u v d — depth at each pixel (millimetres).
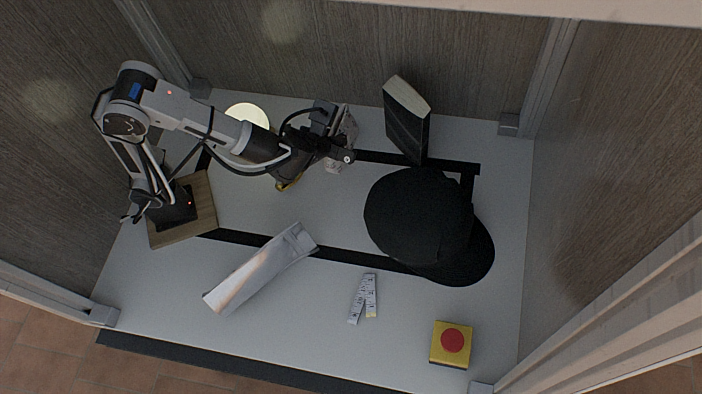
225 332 1001
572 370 442
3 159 815
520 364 655
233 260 1066
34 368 1805
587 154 636
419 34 963
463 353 889
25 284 855
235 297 939
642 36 495
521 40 924
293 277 1036
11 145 826
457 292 991
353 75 1114
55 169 921
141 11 1028
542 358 543
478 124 1153
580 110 712
